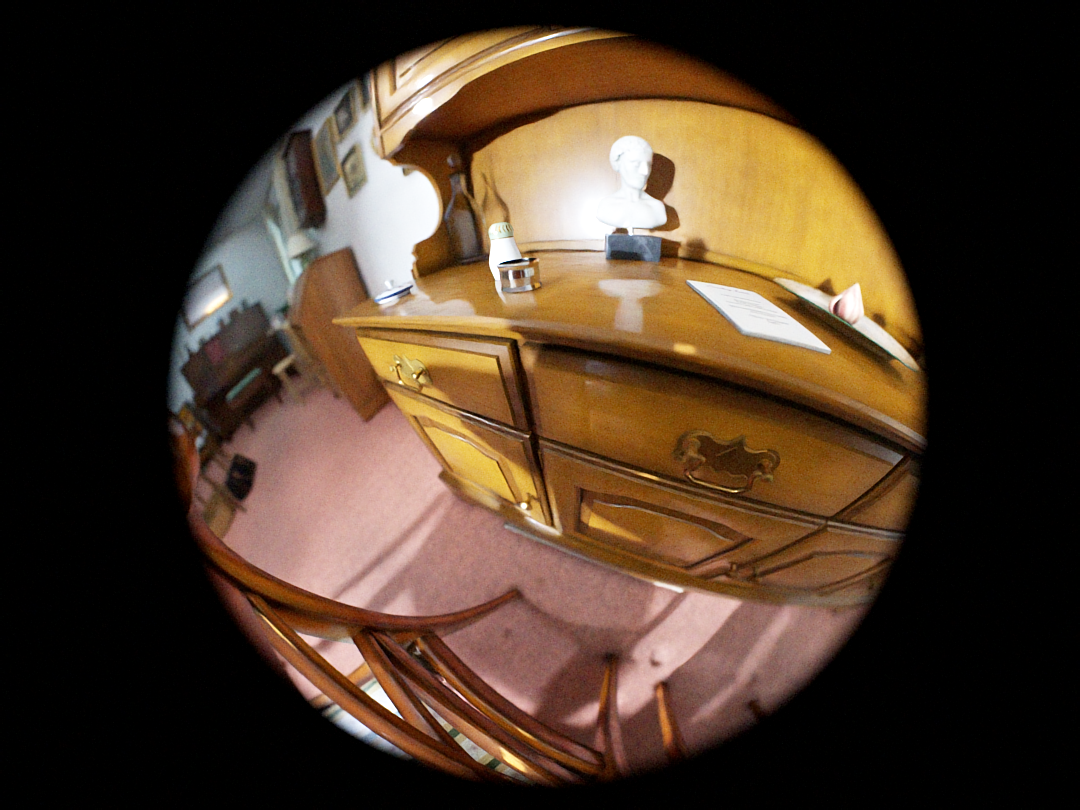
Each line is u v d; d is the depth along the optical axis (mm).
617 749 96
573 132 297
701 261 381
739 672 275
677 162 269
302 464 1019
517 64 103
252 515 692
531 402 271
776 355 105
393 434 1165
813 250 227
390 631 169
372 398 1278
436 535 748
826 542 151
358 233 768
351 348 1065
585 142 307
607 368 176
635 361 170
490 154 385
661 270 280
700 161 246
